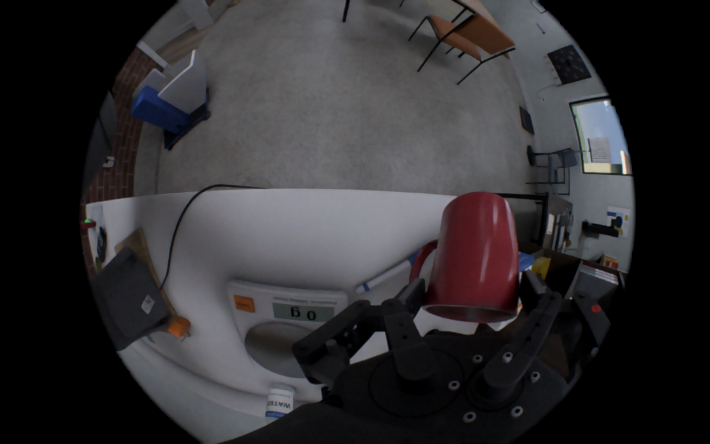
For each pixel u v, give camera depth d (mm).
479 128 1305
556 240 734
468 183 1324
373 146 1128
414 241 259
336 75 1010
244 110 912
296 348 56
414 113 1157
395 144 1156
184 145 817
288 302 203
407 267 246
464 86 1229
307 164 1060
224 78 810
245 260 212
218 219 197
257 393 239
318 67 972
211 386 184
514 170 1486
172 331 134
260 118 951
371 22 965
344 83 1031
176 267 181
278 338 197
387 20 985
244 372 226
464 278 87
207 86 778
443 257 115
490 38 459
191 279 191
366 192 235
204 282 198
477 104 1280
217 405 131
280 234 219
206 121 844
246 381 229
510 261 80
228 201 199
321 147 1064
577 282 256
